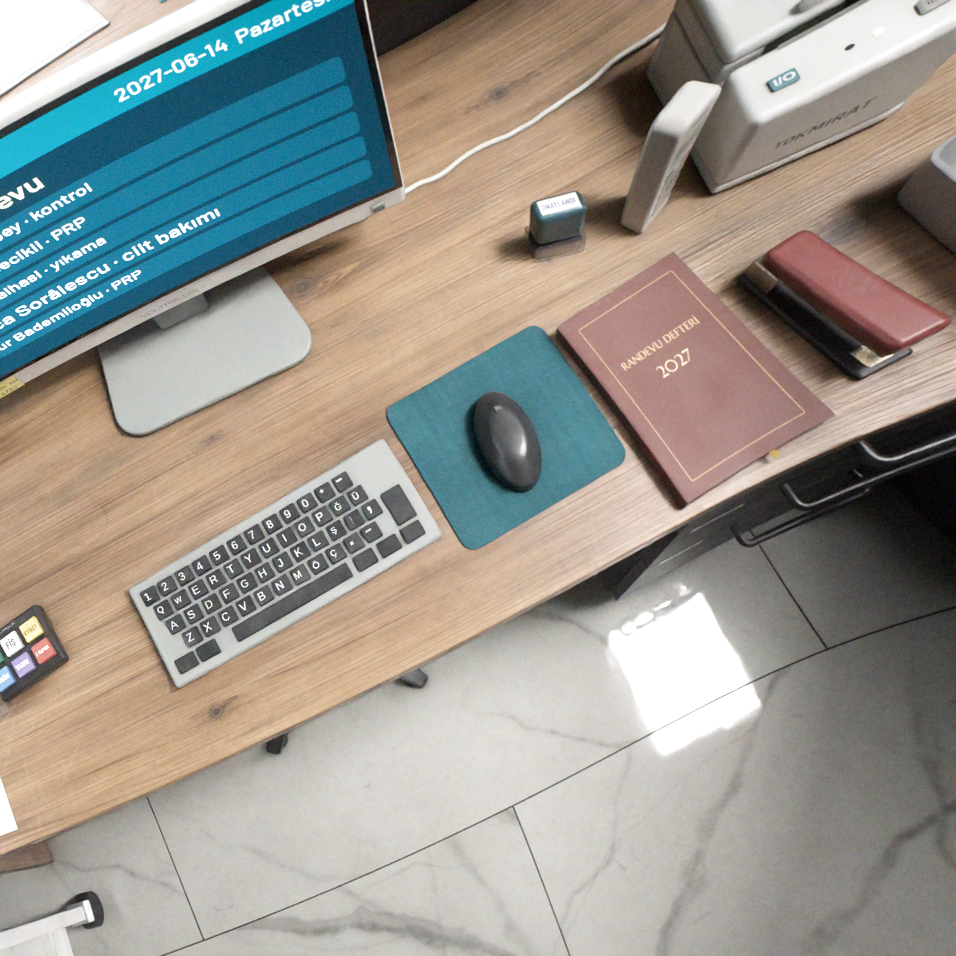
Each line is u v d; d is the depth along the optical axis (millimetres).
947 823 1105
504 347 814
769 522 1241
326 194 757
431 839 1451
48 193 679
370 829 1503
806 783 1174
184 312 950
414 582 837
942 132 671
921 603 1144
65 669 989
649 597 1325
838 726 1165
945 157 649
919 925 1104
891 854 1122
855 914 1130
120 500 987
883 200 677
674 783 1267
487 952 1373
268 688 889
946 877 1099
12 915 1781
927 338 651
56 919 1520
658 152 648
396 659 836
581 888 1316
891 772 1133
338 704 857
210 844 1628
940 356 646
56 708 988
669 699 1289
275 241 815
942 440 683
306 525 877
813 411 658
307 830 1553
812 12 635
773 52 647
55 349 905
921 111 679
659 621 1312
